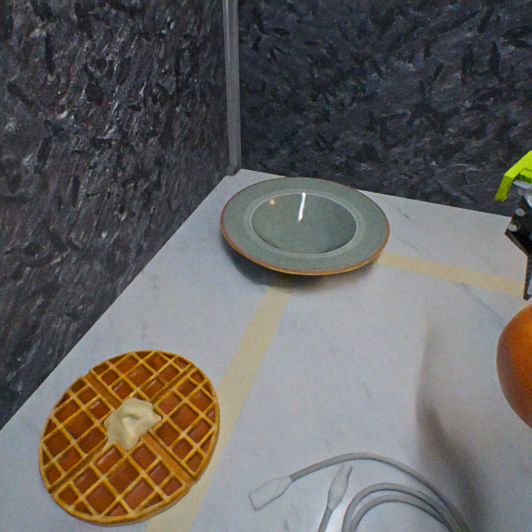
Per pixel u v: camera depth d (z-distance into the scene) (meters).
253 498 0.342
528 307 0.215
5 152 0.333
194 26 0.566
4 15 0.305
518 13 0.524
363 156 0.722
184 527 0.335
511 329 0.211
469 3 0.536
